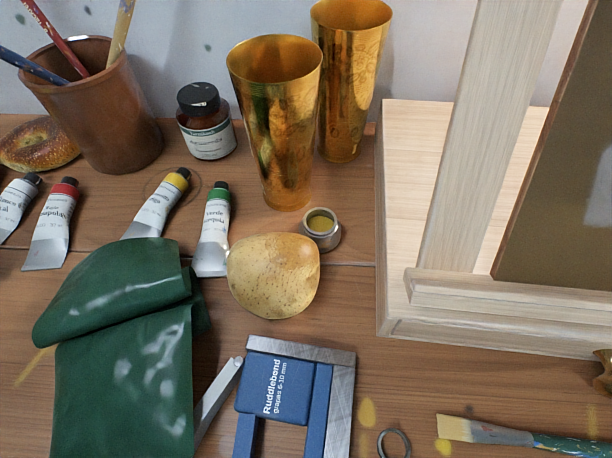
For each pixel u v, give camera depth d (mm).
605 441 234
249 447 219
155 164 410
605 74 165
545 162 187
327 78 313
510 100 183
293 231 346
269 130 263
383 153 334
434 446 234
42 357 276
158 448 210
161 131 427
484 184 205
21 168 396
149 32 374
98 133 347
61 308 254
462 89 183
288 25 358
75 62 355
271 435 240
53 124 412
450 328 243
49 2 355
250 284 257
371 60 296
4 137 411
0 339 286
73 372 240
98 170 396
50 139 395
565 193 194
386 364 267
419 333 260
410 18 344
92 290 261
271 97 235
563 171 188
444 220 220
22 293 311
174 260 286
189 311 249
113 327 256
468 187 208
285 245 263
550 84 393
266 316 265
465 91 183
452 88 406
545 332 227
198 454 234
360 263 322
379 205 327
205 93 361
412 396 253
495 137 192
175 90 434
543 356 268
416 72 392
